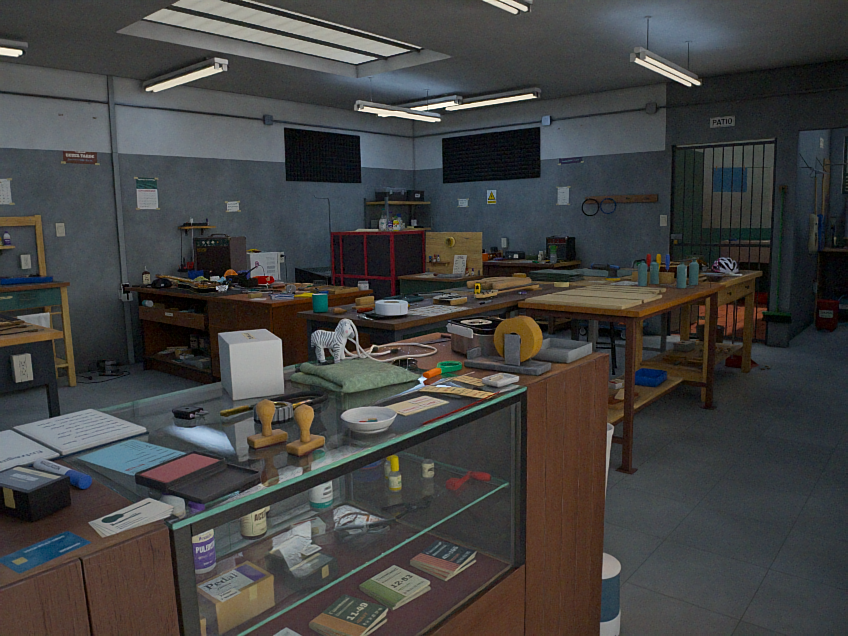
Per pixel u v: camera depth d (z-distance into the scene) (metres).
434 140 8.794
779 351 6.140
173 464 0.957
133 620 0.761
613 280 4.689
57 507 0.830
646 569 2.403
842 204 7.735
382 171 8.621
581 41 5.092
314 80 6.345
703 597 2.207
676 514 2.843
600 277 4.942
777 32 4.817
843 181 7.746
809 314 7.425
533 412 1.449
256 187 7.141
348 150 8.113
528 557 1.488
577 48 5.308
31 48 4.802
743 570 2.366
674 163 6.811
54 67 5.417
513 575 1.443
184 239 6.534
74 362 5.796
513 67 5.969
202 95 6.546
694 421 4.126
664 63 4.684
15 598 0.658
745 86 6.219
